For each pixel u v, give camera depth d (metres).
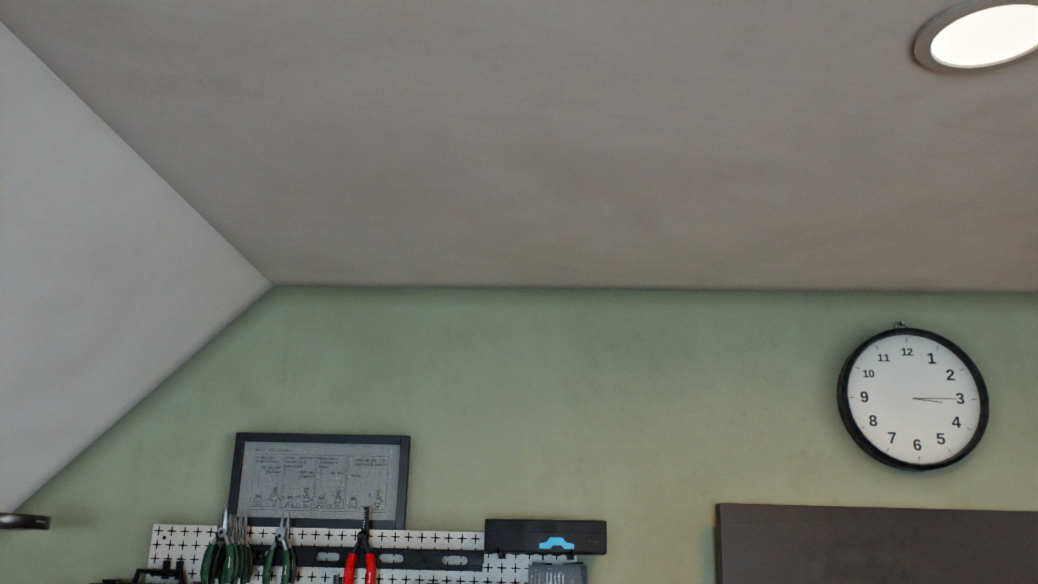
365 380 1.790
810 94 1.055
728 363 1.764
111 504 1.740
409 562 1.618
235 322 1.840
